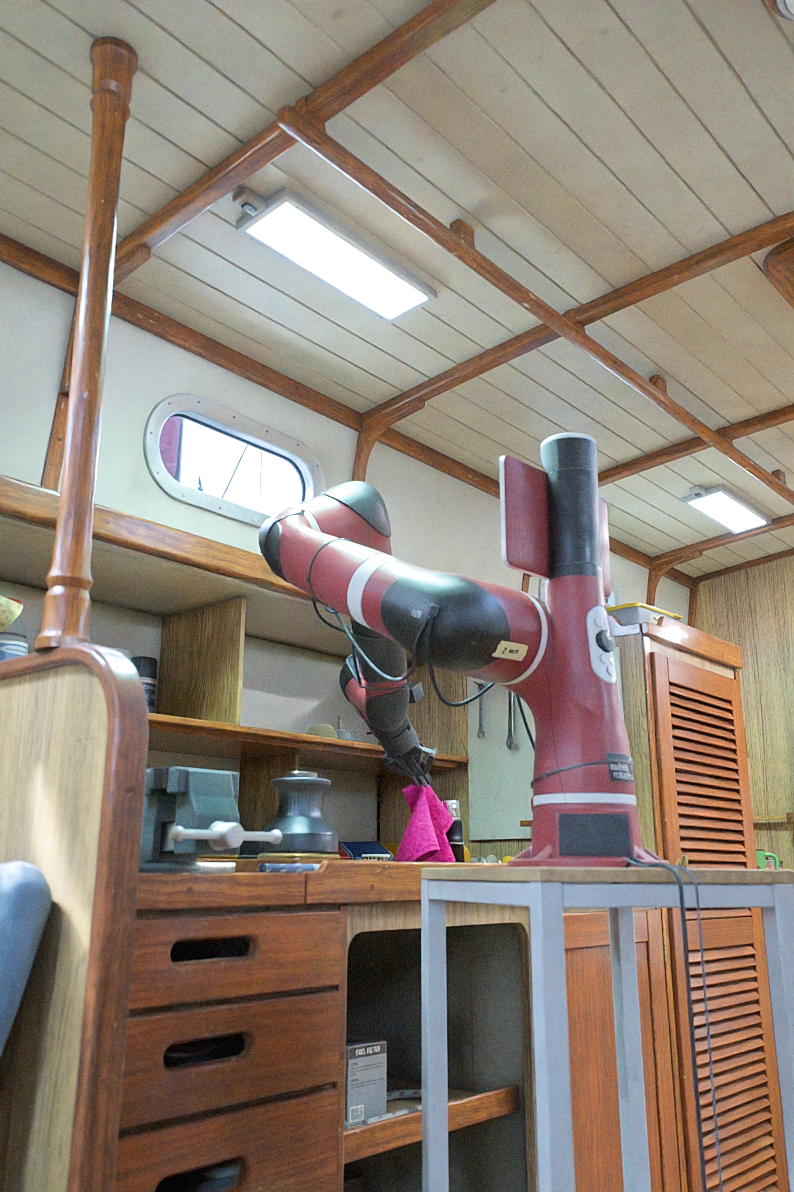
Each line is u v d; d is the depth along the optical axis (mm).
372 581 1380
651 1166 1937
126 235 1672
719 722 2528
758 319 2009
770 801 3218
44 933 1028
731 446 2464
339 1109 1372
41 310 1708
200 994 1220
